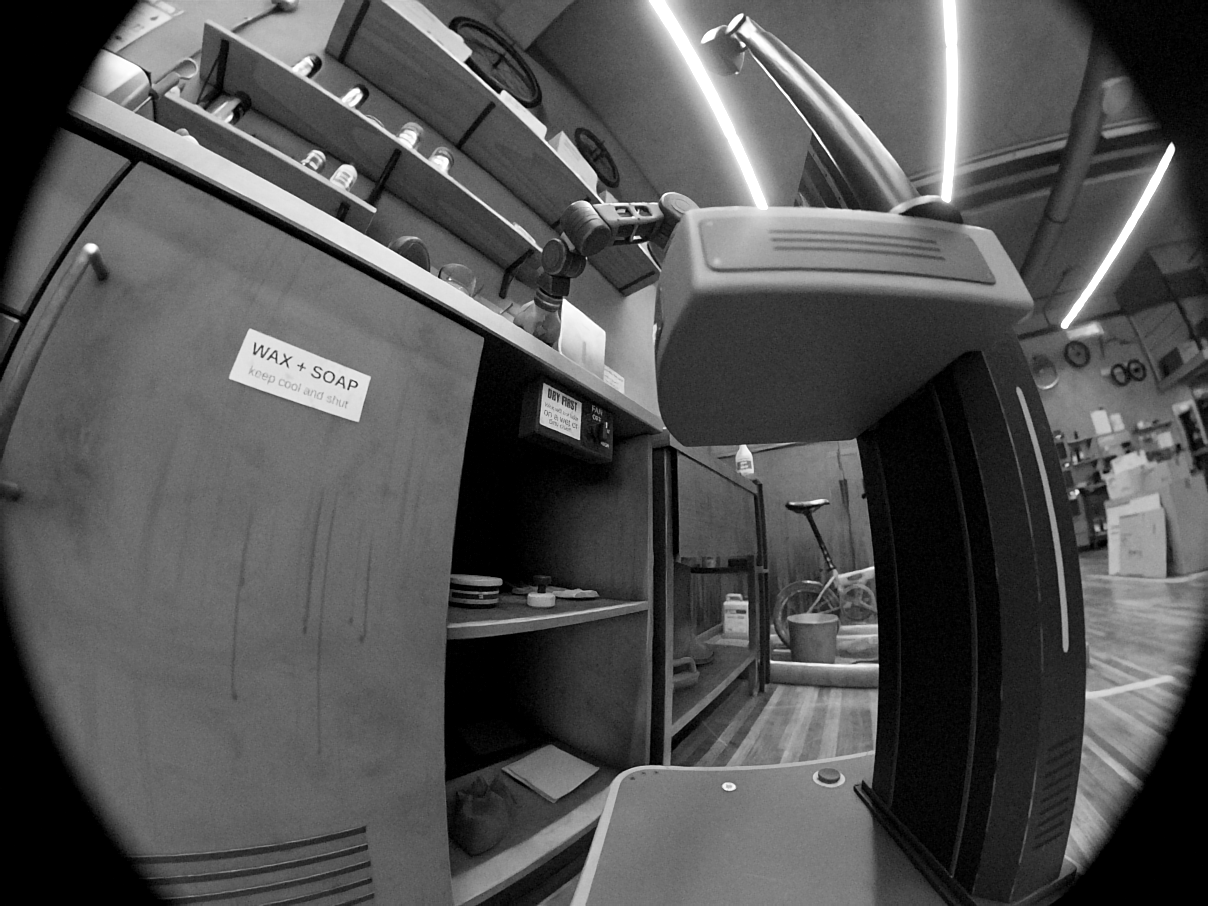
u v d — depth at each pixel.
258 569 0.199
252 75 0.426
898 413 0.315
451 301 0.396
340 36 0.629
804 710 0.971
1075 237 2.033
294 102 0.543
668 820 0.299
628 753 0.596
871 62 1.570
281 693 0.185
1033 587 0.144
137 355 0.134
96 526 0.099
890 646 0.302
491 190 1.286
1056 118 1.143
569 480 0.926
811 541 2.076
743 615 2.076
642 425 0.756
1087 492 2.358
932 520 0.257
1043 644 0.127
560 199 1.437
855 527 1.913
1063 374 3.055
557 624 0.478
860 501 1.933
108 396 0.114
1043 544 0.148
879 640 0.327
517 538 1.009
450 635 0.346
